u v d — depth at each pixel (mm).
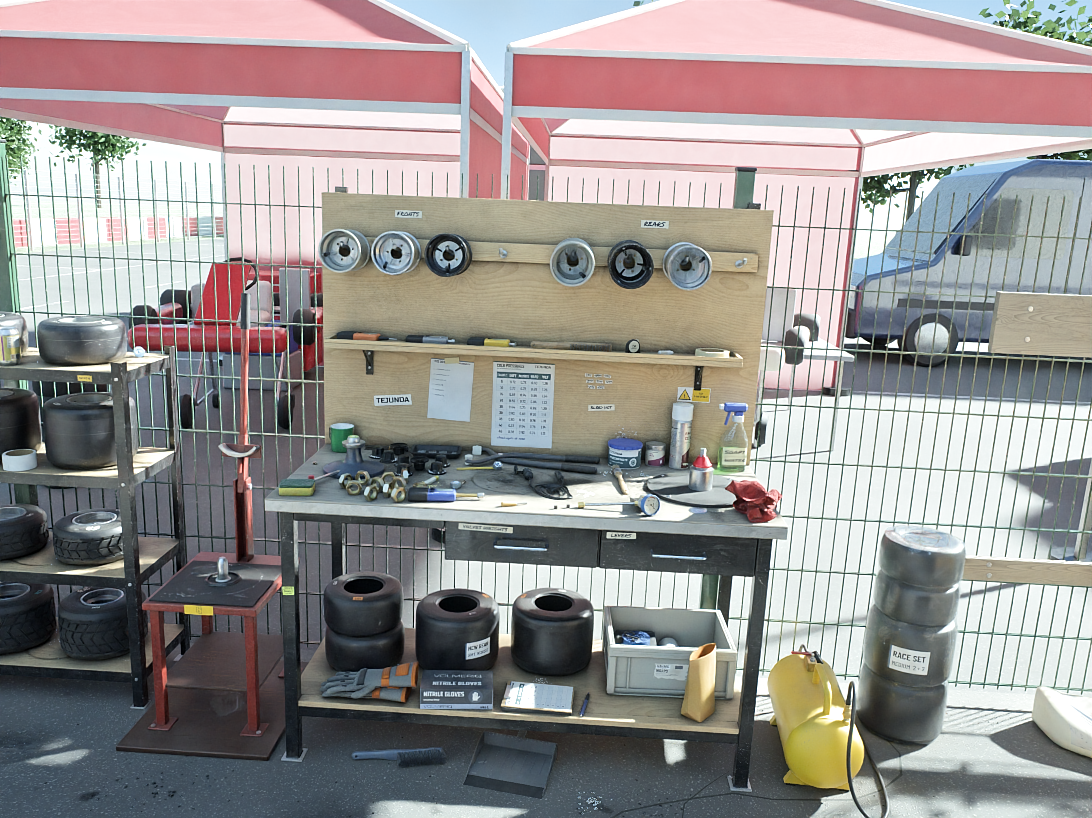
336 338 2985
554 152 8545
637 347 2907
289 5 5307
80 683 3113
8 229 3035
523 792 2625
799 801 2638
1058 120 4071
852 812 2599
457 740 2871
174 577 2917
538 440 3059
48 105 5863
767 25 5211
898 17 5068
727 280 2909
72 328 2766
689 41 4712
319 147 8646
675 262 2818
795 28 5187
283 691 3082
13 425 2890
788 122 4126
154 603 2740
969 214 10451
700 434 3026
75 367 2777
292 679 2680
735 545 2517
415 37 4400
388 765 2729
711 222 2871
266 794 2573
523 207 2891
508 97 4150
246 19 5204
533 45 4233
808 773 2607
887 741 2963
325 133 8614
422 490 2549
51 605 3133
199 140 8159
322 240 2798
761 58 4062
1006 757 2900
